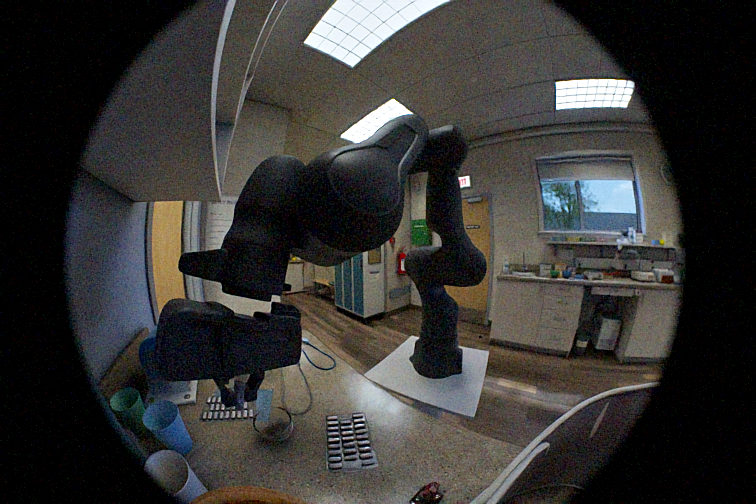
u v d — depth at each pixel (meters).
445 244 0.445
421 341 0.505
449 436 0.205
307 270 5.003
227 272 0.143
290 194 0.196
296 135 2.412
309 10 0.525
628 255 0.855
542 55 0.560
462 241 0.432
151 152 0.117
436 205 0.467
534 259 1.956
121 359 0.107
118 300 0.156
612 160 0.887
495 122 1.860
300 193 0.132
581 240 1.326
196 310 0.108
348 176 0.127
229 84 0.250
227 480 0.079
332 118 2.103
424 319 0.502
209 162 0.214
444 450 0.178
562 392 0.784
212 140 0.164
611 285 0.836
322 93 1.587
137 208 0.251
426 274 0.492
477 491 0.091
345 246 0.144
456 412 0.316
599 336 0.987
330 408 0.287
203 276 0.139
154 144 0.107
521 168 1.961
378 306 3.034
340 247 0.144
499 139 2.092
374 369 0.525
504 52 0.744
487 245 2.475
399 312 3.390
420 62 1.139
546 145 1.598
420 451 0.185
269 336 0.195
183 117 0.098
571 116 1.086
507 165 2.113
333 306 3.777
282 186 0.188
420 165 0.448
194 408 0.179
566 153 1.391
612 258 1.062
